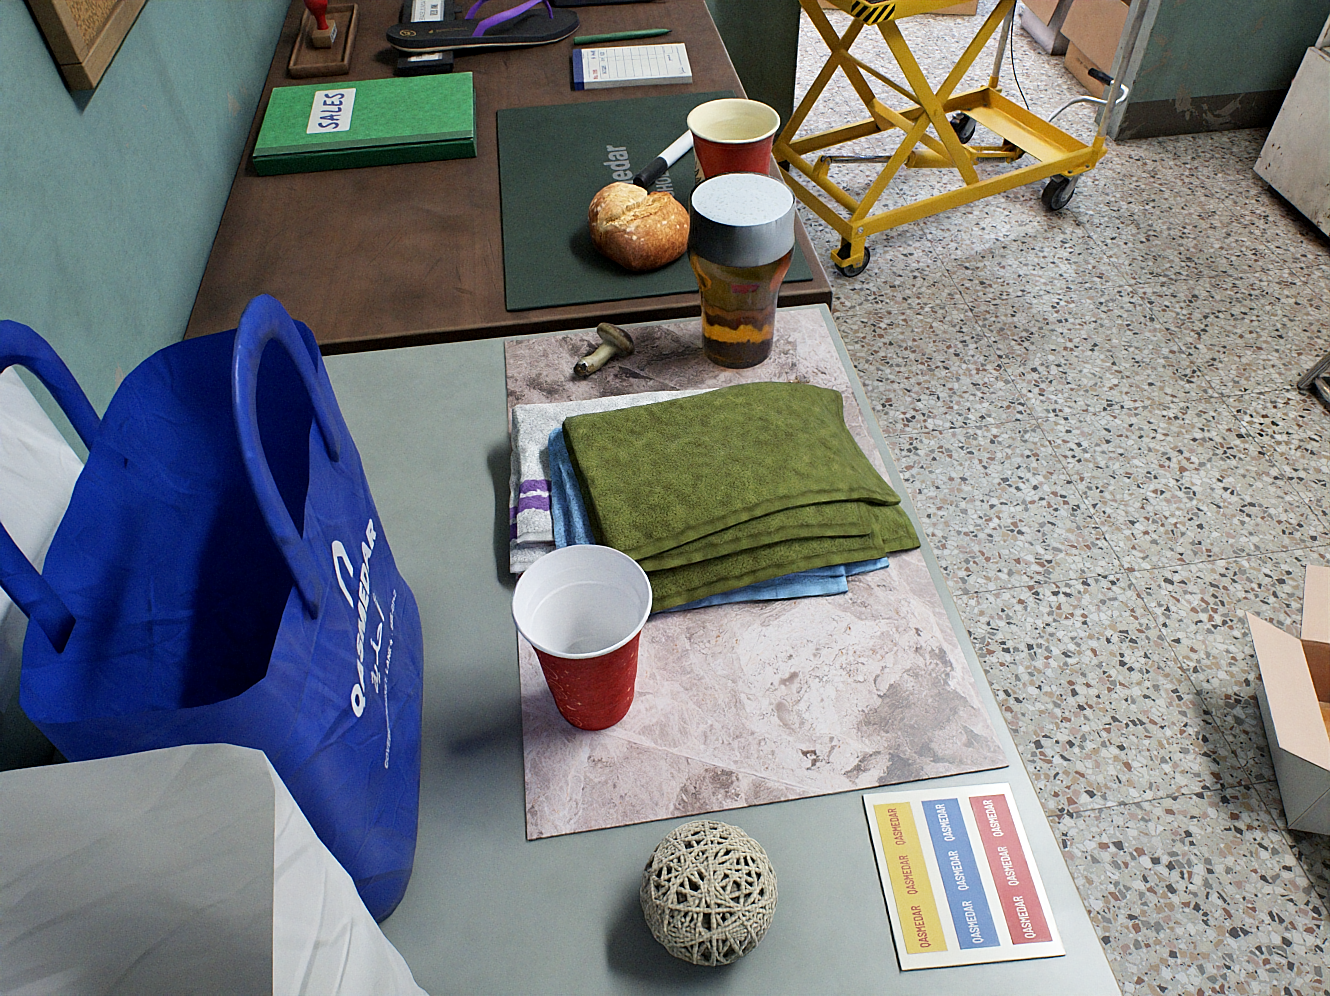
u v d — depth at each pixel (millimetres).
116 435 477
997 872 546
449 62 1266
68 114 741
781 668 641
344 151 1093
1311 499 1784
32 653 385
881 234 2411
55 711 390
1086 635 1588
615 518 656
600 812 575
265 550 626
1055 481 1826
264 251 995
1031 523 1756
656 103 1199
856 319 2176
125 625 462
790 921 533
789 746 602
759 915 489
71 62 729
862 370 2055
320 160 1095
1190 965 1241
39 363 417
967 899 536
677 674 639
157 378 510
